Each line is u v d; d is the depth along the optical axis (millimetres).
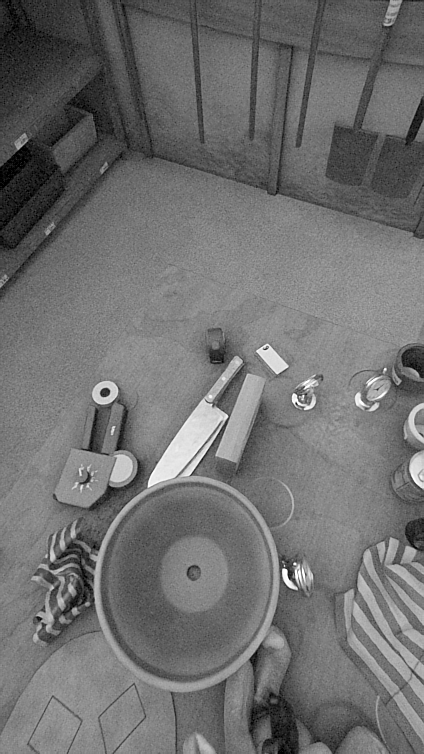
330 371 932
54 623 694
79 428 897
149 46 2068
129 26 2043
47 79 2050
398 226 2235
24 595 753
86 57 2125
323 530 779
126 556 709
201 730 661
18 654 716
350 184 2045
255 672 656
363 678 679
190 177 2518
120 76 2273
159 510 740
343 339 970
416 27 1549
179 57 2039
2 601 751
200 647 653
